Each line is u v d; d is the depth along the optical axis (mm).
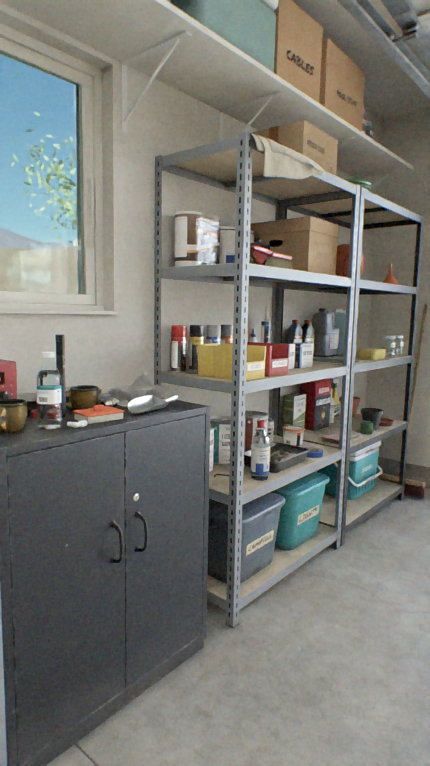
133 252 1950
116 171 1851
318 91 2253
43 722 1303
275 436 2779
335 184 2191
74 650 1357
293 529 2331
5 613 1189
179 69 1863
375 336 3702
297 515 2330
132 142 1893
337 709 1541
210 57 1771
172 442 1569
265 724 1480
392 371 3641
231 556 1897
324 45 2266
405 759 1372
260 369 1937
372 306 3697
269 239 2324
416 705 1563
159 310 2039
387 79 2928
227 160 1969
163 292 2093
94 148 1846
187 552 1679
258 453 2029
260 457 2030
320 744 1415
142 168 1942
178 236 2006
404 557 2515
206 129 2191
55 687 1321
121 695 1510
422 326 3424
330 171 2293
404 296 3538
